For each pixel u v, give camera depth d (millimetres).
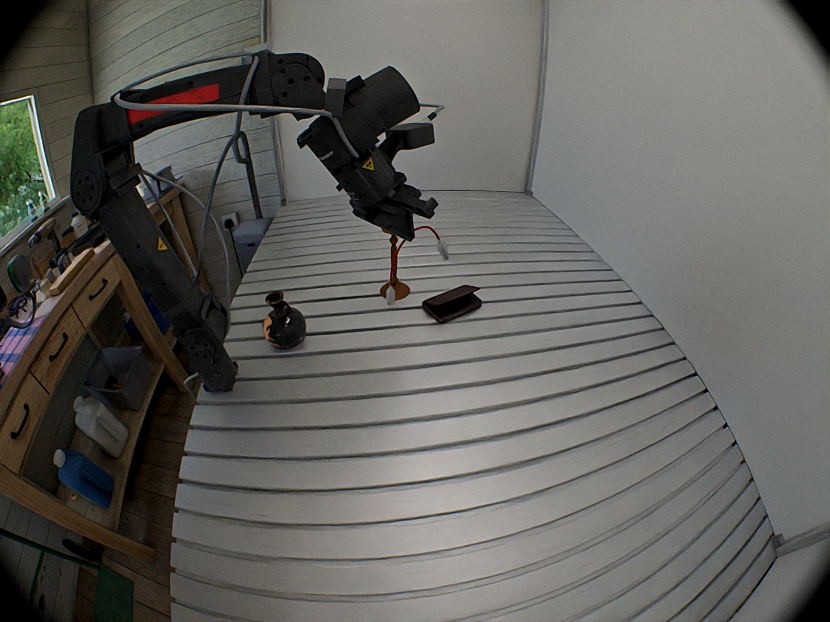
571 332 534
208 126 1043
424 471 349
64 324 493
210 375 387
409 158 984
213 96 187
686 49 251
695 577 163
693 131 345
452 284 636
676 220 468
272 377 452
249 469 330
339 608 211
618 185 631
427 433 389
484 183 1081
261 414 396
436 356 491
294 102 213
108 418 709
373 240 781
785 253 206
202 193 1260
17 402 245
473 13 638
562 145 830
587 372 463
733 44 141
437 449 384
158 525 743
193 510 268
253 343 499
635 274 630
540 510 302
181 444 1074
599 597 197
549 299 607
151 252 258
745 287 310
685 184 416
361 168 289
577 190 813
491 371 468
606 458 344
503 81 820
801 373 176
